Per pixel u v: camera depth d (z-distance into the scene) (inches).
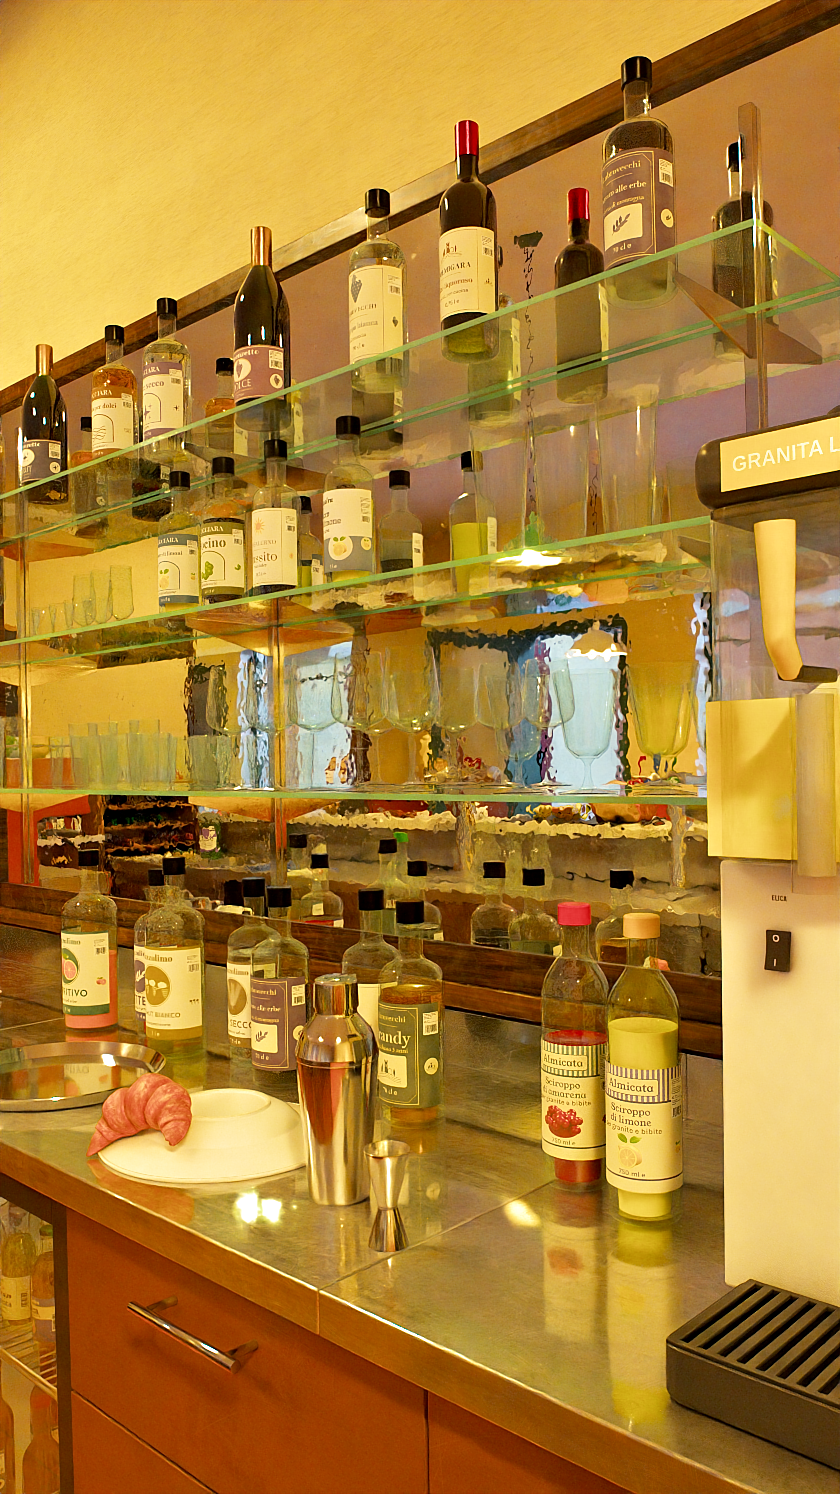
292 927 74.52
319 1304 37.07
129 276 88.01
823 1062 32.52
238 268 78.50
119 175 88.89
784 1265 33.40
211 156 80.53
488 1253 39.71
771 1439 28.13
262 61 76.45
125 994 85.73
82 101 92.69
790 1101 33.23
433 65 65.61
